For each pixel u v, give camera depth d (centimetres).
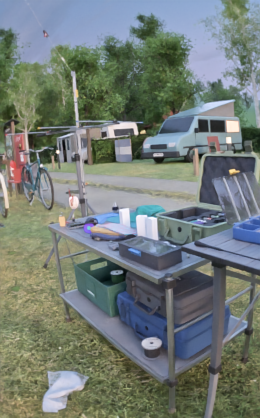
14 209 553.7
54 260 278.5
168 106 2298.4
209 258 69.5
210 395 86.9
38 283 232.5
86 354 141.1
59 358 138.7
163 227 123.3
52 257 289.7
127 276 130.5
